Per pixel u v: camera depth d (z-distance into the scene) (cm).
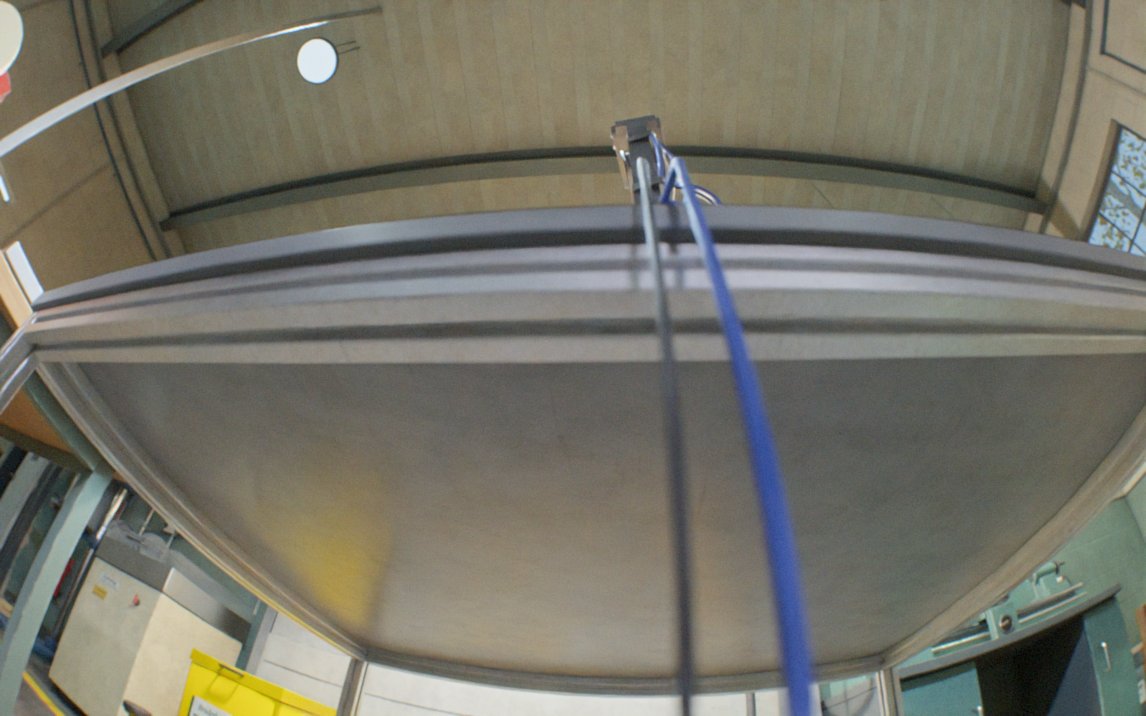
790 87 269.5
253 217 369.7
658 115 296.7
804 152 298.4
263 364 36.9
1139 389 28.5
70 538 48.2
